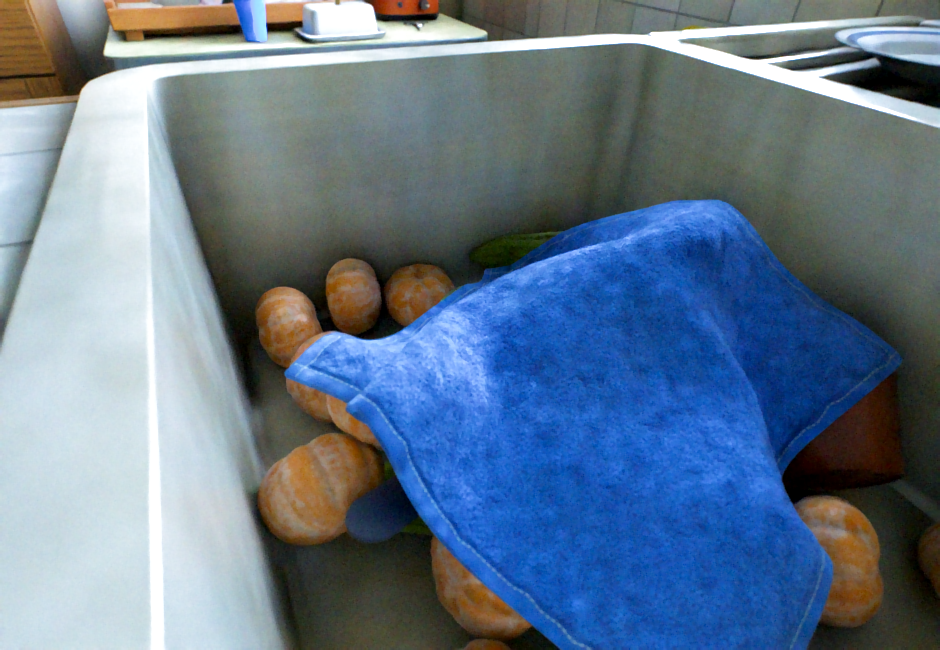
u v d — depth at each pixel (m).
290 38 1.162
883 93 0.382
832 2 0.752
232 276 0.409
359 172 0.408
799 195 0.352
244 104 0.350
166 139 0.330
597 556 0.228
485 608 0.231
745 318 0.306
